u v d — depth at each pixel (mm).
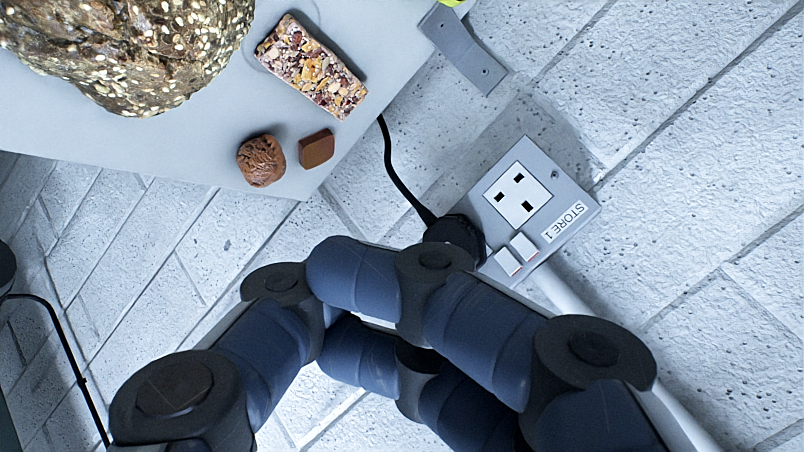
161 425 68
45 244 804
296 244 538
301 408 524
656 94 370
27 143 249
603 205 385
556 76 407
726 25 350
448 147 454
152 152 306
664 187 364
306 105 365
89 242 739
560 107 405
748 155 340
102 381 707
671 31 367
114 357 695
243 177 384
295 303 96
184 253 629
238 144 351
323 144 402
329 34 323
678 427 57
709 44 355
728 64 351
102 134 273
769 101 335
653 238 367
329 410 506
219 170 359
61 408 758
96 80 219
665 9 369
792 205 328
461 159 447
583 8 400
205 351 81
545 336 70
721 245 345
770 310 332
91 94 237
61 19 189
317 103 349
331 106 362
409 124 475
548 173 365
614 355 66
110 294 707
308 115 376
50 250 799
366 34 346
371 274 92
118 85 223
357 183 502
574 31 403
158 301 651
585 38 397
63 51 199
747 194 339
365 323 112
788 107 330
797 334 325
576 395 61
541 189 366
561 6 408
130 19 194
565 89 403
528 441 73
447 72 458
